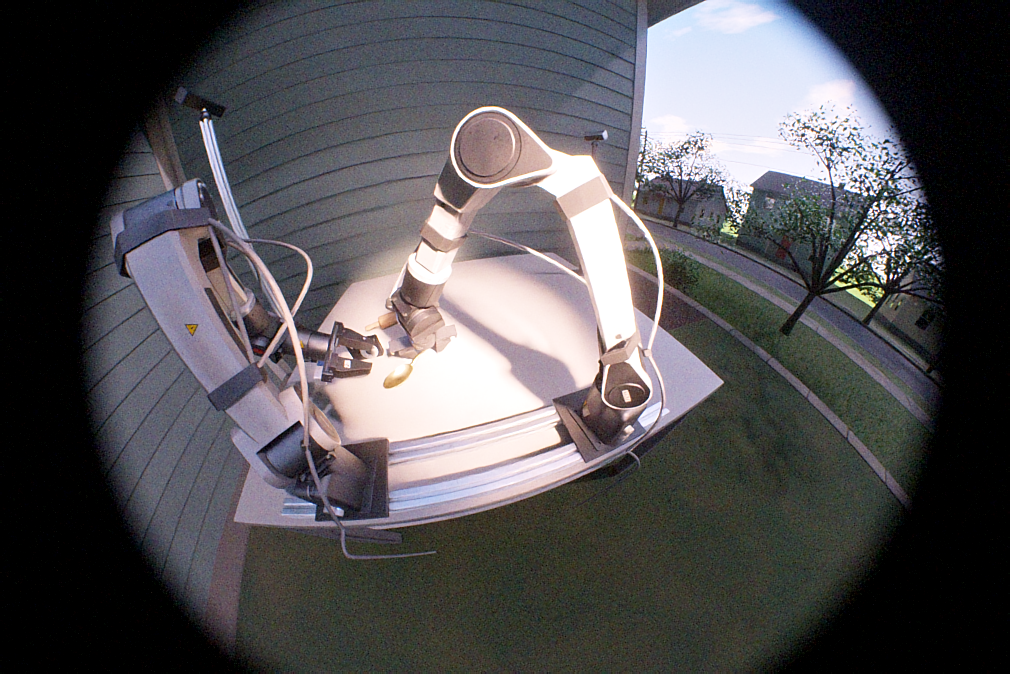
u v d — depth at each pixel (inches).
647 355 10.06
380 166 28.38
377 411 14.96
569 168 5.15
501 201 39.95
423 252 8.68
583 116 31.42
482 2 12.78
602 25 17.38
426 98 23.24
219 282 5.15
